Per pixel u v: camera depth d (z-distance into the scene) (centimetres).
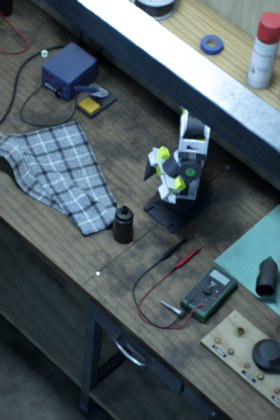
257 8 325.0
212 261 349.7
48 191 359.2
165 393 401.9
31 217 354.9
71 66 379.5
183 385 342.1
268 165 171.4
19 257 430.8
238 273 347.6
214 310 339.6
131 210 344.2
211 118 175.0
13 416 413.9
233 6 332.0
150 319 336.5
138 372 406.0
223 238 354.9
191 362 329.1
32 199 358.9
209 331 335.4
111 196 360.3
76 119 378.9
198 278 345.8
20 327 413.5
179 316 336.4
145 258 348.8
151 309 338.4
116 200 360.7
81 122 378.3
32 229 352.3
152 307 338.9
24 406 416.5
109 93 384.3
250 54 329.1
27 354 428.8
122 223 343.0
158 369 345.1
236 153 373.3
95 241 351.2
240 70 325.2
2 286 423.0
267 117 171.1
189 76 174.9
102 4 182.7
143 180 366.0
